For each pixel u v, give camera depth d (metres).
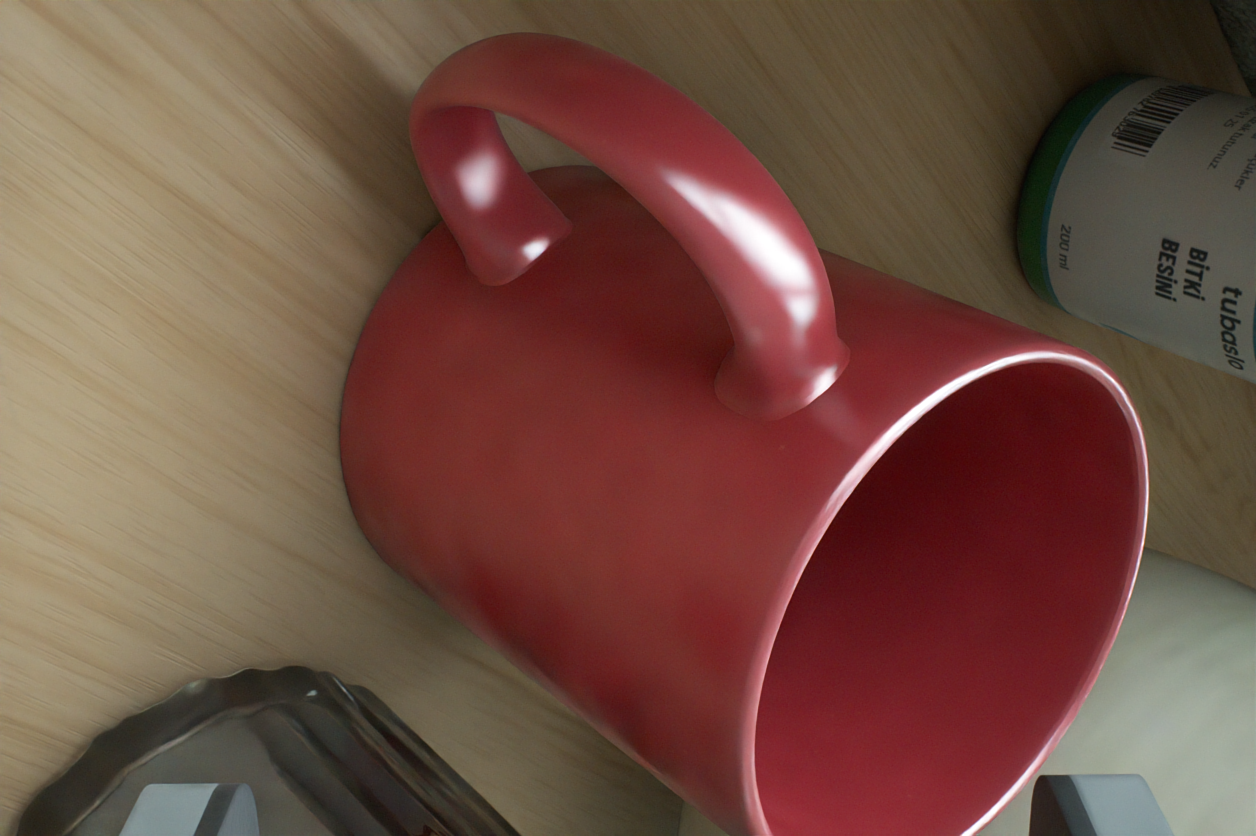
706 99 0.285
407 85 0.246
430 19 0.244
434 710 0.295
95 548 0.239
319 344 0.252
